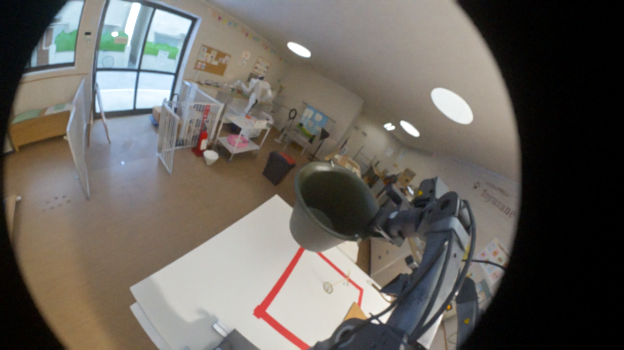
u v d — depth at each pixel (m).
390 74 1.398
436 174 2.002
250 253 0.607
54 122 0.837
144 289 0.320
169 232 1.221
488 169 0.689
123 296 0.636
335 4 0.800
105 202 1.037
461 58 0.317
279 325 0.403
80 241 0.669
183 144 2.304
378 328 0.098
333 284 0.582
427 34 0.428
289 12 1.330
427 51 0.567
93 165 1.188
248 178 2.418
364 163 5.855
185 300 0.361
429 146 2.436
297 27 1.694
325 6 0.902
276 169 2.480
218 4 1.646
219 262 0.519
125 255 0.857
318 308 0.500
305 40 2.073
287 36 2.269
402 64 1.007
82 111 1.174
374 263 1.829
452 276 0.080
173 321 0.293
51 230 0.511
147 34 1.507
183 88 2.659
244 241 0.642
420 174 2.646
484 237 0.502
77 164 0.695
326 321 0.456
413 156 3.491
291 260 0.659
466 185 1.083
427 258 0.118
